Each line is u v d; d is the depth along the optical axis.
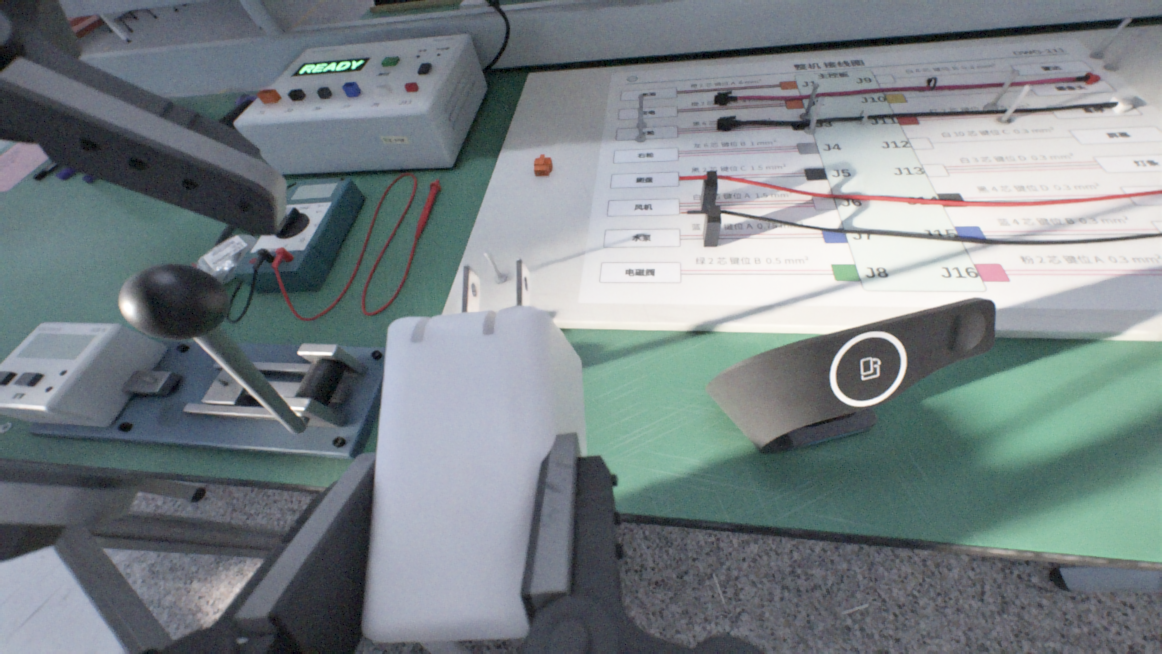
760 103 0.622
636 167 0.572
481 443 0.079
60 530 0.066
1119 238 0.414
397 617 0.071
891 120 0.564
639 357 0.425
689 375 0.408
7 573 0.447
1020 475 0.327
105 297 0.576
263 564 0.071
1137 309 0.375
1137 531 0.299
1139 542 0.296
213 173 0.078
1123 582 0.765
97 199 0.723
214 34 3.498
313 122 0.591
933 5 0.632
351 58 0.684
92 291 0.587
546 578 0.058
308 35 0.765
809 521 0.327
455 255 0.540
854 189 0.500
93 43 3.749
